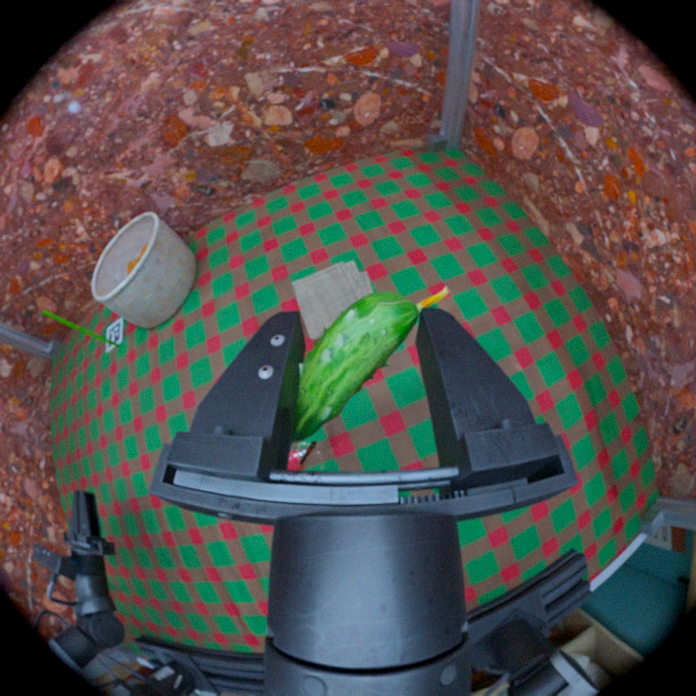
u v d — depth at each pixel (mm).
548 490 61
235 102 286
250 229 480
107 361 439
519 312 369
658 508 201
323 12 170
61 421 414
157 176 338
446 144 486
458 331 114
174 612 264
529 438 69
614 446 282
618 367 317
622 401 300
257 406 89
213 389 95
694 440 157
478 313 376
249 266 450
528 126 287
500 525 283
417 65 300
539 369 340
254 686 178
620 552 214
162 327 438
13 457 242
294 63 254
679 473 182
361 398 360
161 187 363
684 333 171
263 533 314
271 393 93
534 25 111
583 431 301
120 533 320
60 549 256
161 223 361
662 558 297
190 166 360
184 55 162
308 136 412
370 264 420
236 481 70
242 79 250
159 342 429
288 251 448
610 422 295
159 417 384
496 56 220
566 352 341
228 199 476
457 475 75
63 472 370
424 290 397
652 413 256
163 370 410
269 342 112
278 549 52
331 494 68
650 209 165
